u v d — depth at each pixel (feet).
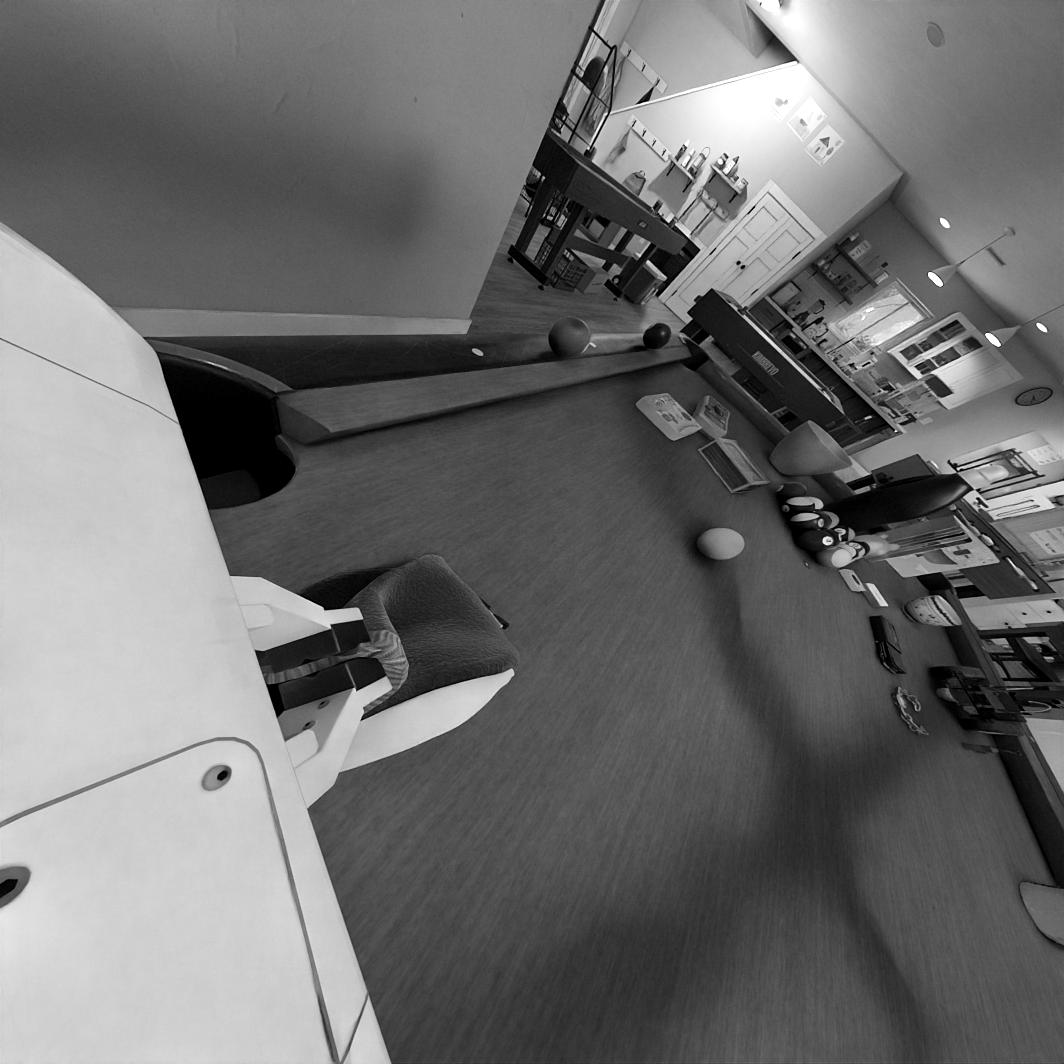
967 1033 0.899
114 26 1.745
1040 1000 1.109
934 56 7.049
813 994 0.748
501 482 1.085
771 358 7.209
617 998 0.577
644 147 13.676
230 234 2.751
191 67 1.982
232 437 0.938
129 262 2.539
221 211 2.599
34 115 1.823
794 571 1.913
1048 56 5.488
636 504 1.429
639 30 13.641
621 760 0.803
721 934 0.715
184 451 0.195
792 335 8.368
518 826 0.632
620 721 0.856
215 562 0.174
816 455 2.501
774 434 3.213
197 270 2.826
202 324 3.168
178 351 0.632
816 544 2.015
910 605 2.518
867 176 11.656
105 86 1.873
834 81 10.261
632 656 0.986
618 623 1.026
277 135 2.428
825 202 12.447
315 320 3.830
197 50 1.946
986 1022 0.950
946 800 1.461
